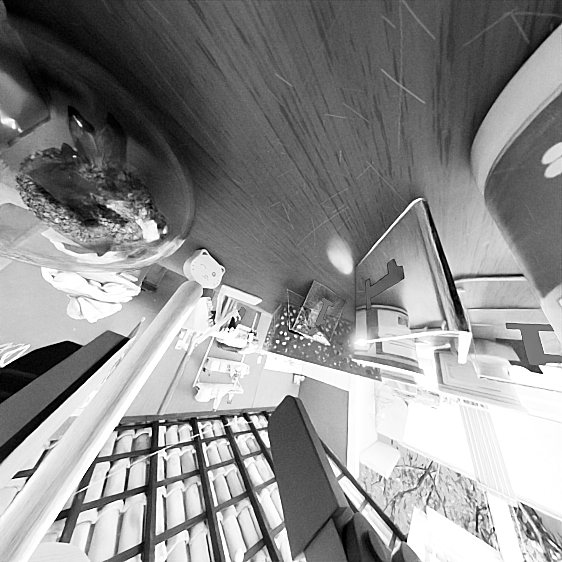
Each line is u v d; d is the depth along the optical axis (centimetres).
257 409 307.0
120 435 172.5
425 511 344.5
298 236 14.9
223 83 7.0
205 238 19.1
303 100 6.9
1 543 8.8
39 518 9.7
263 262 21.0
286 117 7.6
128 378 13.9
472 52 5.0
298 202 11.6
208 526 136.2
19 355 132.7
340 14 5.0
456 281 14.7
